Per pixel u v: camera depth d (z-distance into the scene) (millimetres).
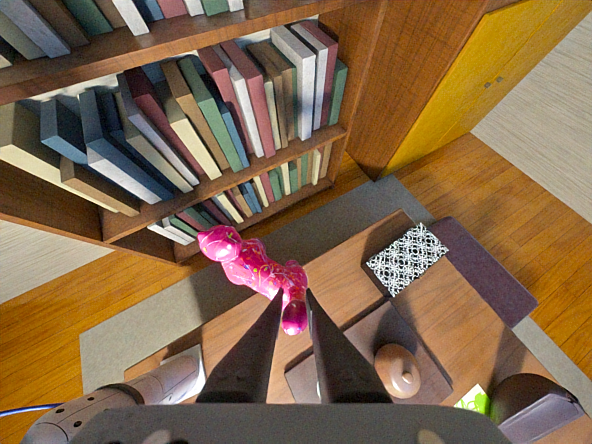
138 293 946
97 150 427
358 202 1139
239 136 641
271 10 359
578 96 926
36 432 229
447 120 931
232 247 217
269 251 1020
